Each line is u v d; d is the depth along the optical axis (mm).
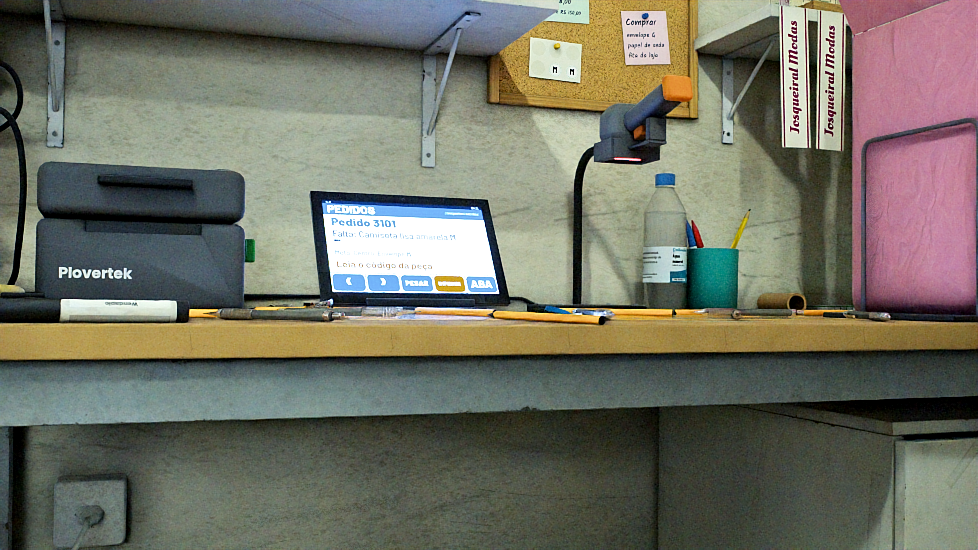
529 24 1271
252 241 1059
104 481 1230
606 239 1509
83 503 1221
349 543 1371
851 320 1056
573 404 836
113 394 715
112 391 715
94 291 944
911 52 1154
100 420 712
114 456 1271
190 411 733
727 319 1010
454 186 1429
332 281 1167
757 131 1602
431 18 1247
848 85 1663
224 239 992
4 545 1162
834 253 1649
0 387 691
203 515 1307
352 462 1374
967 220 1070
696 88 1549
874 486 1030
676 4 1546
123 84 1281
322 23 1274
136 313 729
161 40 1298
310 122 1361
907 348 912
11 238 1234
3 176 1232
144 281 962
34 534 1238
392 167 1399
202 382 736
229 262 993
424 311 1118
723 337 847
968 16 1072
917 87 1145
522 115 1466
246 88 1333
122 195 955
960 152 1081
